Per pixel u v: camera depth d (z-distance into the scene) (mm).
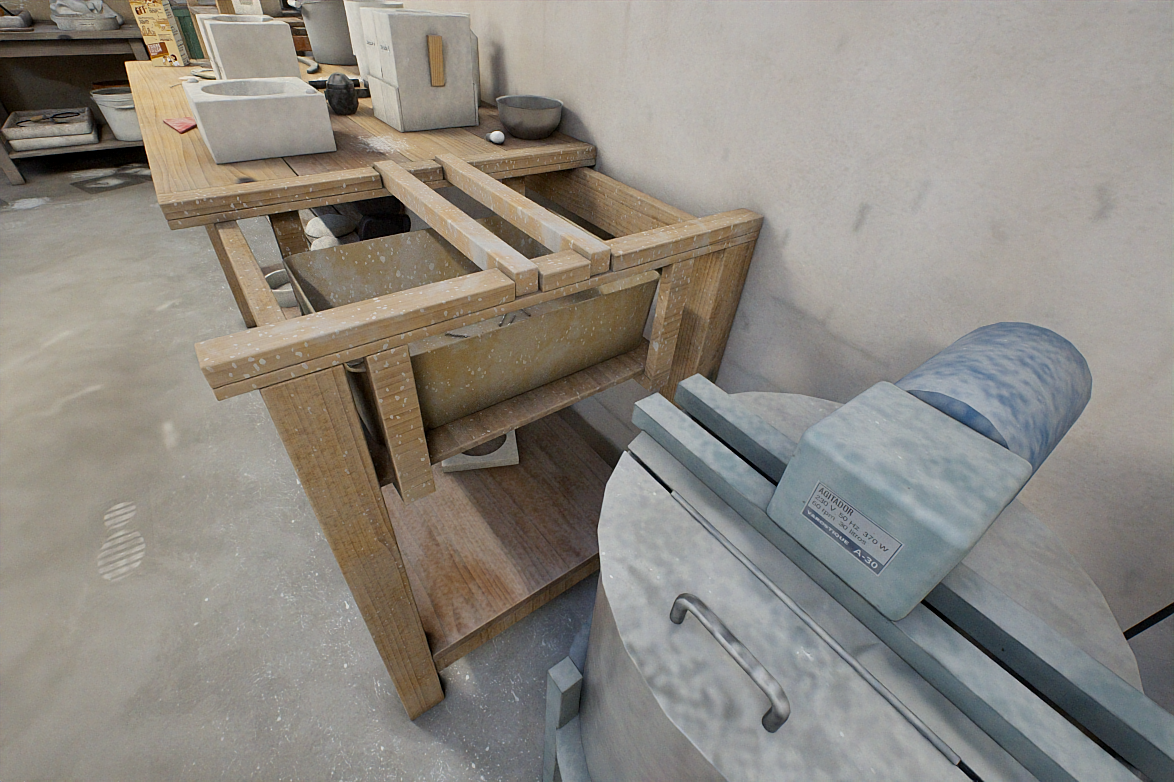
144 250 2300
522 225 670
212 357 391
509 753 909
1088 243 464
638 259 614
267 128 754
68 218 2516
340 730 917
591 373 770
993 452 323
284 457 1409
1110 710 292
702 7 694
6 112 3000
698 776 316
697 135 775
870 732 296
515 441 1215
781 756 284
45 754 851
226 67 934
